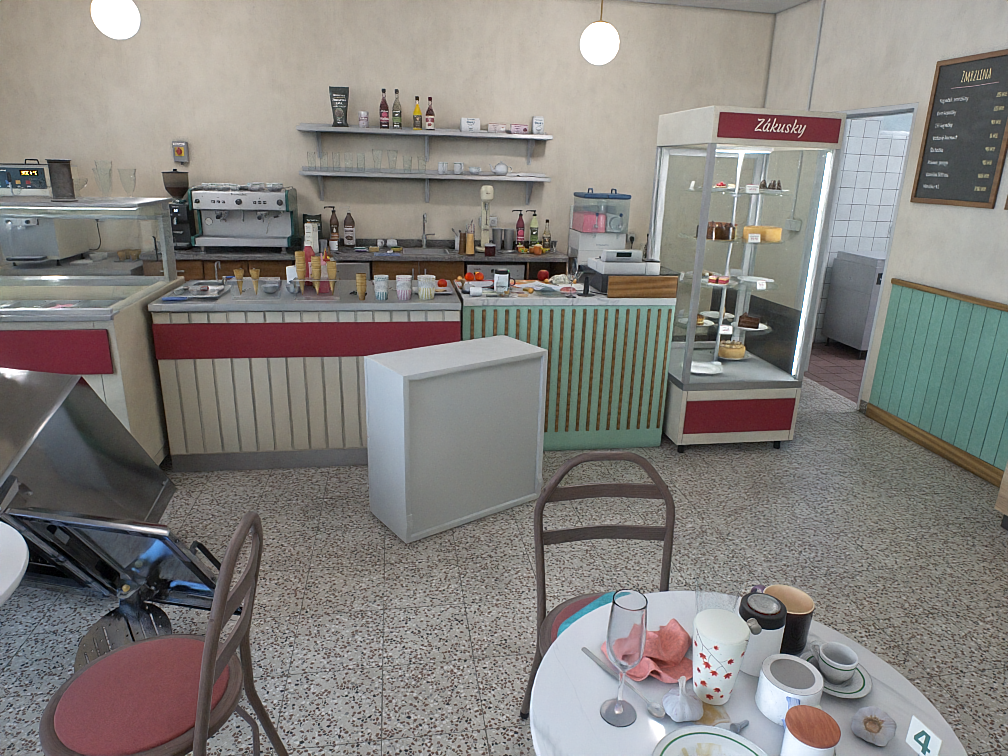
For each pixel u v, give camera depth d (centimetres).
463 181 559.4
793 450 399.7
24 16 472.7
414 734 191.3
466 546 287.9
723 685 106.1
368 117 520.5
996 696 210.9
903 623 245.5
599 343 373.0
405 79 528.1
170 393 332.1
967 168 373.9
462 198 563.5
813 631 126.7
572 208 567.3
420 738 190.0
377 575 265.5
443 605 248.7
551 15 531.4
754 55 567.2
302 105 521.4
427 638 230.9
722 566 278.9
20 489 198.2
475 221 571.1
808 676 106.0
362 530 297.7
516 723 196.4
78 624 230.9
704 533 304.3
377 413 289.9
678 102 568.8
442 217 565.5
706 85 568.3
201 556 273.8
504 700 204.8
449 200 562.2
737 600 135.5
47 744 129.3
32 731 186.6
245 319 327.8
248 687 164.1
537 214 578.1
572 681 112.6
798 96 532.0
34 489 203.7
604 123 564.0
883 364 444.0
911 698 110.6
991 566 283.7
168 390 331.5
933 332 401.3
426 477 287.8
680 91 566.2
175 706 138.3
